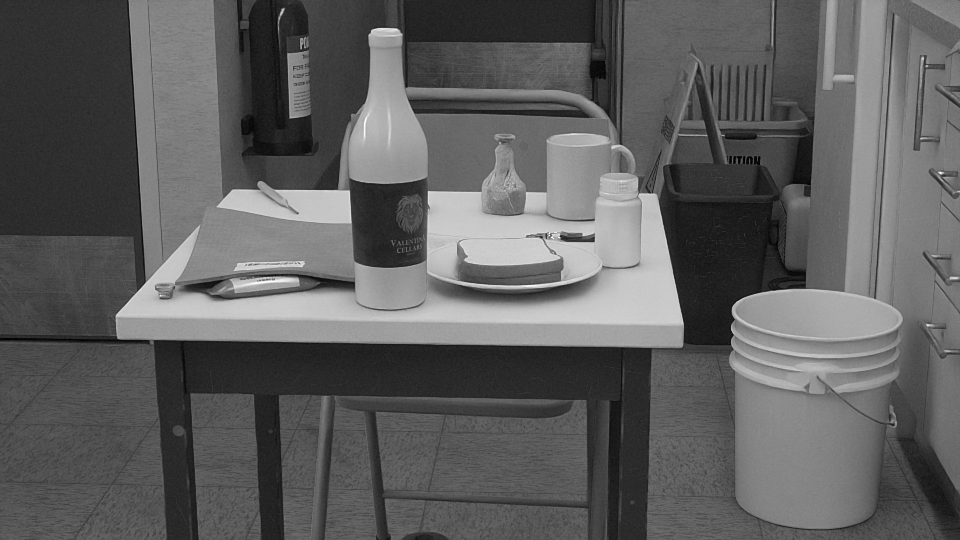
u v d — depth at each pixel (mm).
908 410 3284
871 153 3189
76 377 3675
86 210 3824
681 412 3448
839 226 3347
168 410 1703
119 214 3822
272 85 3924
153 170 3783
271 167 4403
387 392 1689
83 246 3848
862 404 2814
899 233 3163
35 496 3029
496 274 1704
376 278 1645
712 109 4214
